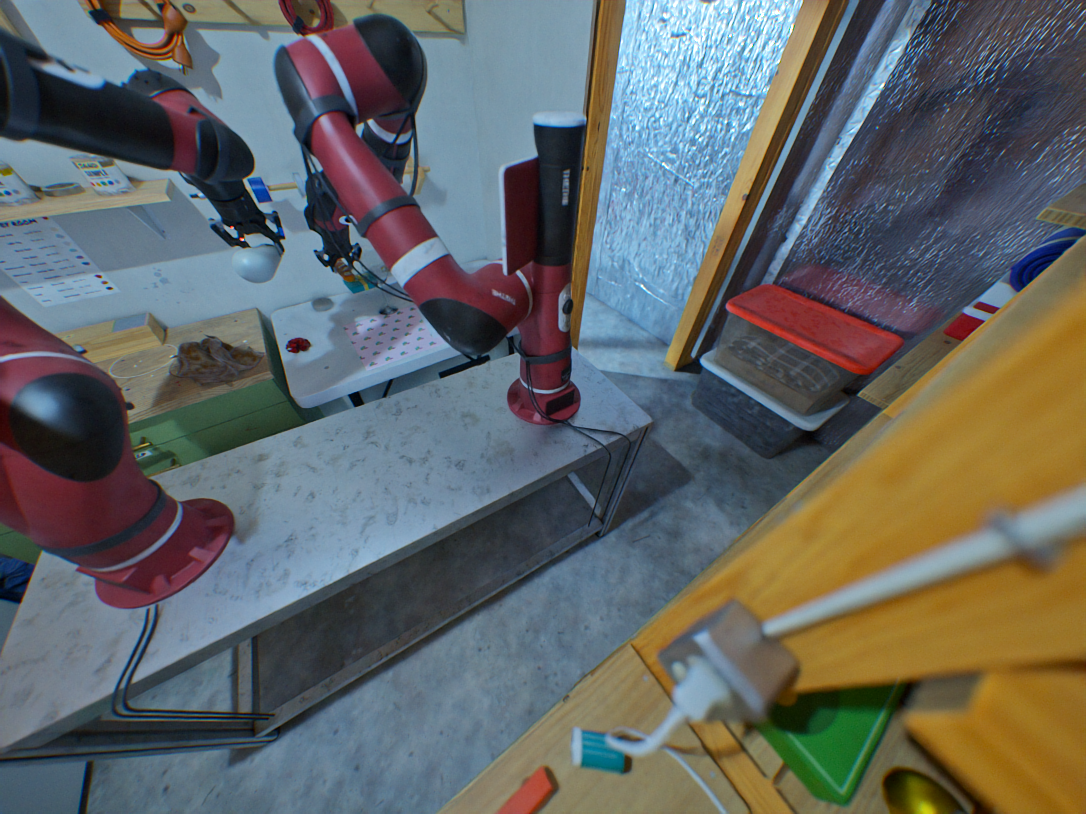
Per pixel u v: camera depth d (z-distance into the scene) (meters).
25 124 0.373
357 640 1.179
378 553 0.656
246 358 1.010
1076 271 0.397
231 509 0.714
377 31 0.497
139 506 0.535
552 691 1.092
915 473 0.144
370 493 0.744
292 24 0.856
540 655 1.157
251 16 0.851
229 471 0.778
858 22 1.158
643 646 0.473
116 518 0.508
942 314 1.262
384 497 0.738
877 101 1.191
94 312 1.031
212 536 0.664
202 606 0.590
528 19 0.889
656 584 1.317
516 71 0.998
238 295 1.199
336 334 1.164
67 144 0.410
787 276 1.625
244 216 0.724
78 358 0.503
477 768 0.973
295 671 1.118
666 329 2.345
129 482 0.513
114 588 0.598
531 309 0.717
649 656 0.469
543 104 0.961
